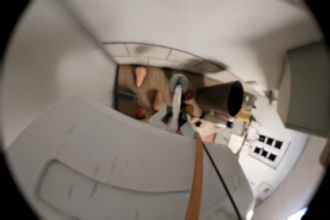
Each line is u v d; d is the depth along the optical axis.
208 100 0.388
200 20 0.112
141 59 0.331
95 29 0.104
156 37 0.190
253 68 0.247
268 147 0.782
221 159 0.051
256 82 0.421
